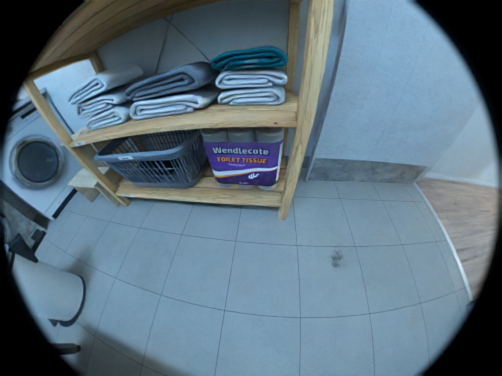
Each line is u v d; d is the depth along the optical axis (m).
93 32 0.261
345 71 0.416
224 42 0.490
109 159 0.532
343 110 0.531
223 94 0.420
